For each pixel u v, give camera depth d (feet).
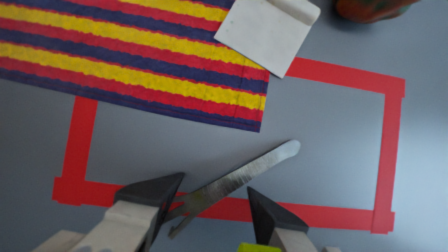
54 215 0.408
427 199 0.479
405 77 0.488
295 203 0.450
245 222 0.440
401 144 0.478
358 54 0.479
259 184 0.446
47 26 0.416
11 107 0.410
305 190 0.453
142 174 0.427
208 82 0.439
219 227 0.435
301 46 0.468
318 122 0.463
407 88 0.487
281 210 0.290
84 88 0.416
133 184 0.239
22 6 0.414
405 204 0.473
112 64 0.424
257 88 0.447
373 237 0.462
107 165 0.422
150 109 0.426
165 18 0.438
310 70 0.466
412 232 0.471
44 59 0.413
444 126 0.492
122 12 0.431
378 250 0.462
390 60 0.486
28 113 0.413
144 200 0.206
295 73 0.463
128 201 0.203
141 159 0.428
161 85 0.431
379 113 0.477
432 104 0.491
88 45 0.421
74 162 0.416
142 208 0.199
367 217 0.462
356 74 0.476
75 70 0.417
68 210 0.411
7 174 0.404
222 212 0.436
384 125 0.475
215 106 0.438
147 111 0.426
